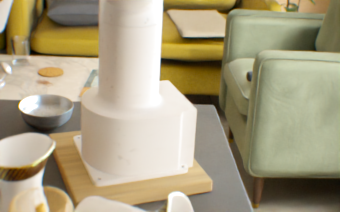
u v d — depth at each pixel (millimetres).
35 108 897
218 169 787
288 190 2417
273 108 2064
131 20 664
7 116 890
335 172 2193
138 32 671
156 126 699
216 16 3089
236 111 2425
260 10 2606
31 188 506
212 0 3212
